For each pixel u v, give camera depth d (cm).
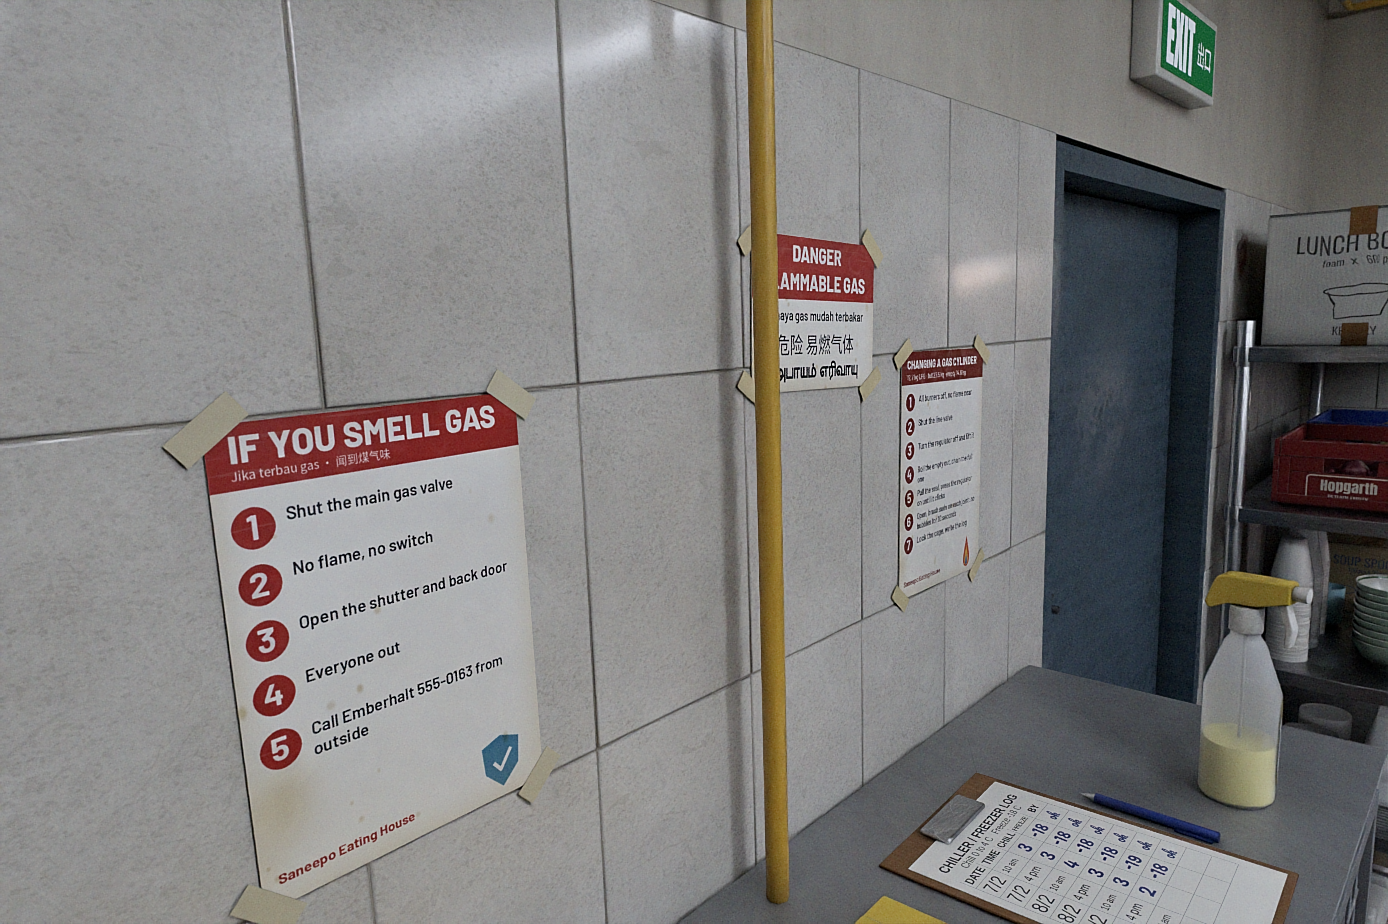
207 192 48.9
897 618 108.6
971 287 115.7
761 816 91.4
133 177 46.3
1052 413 139.7
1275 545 280.4
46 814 45.8
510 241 63.5
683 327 77.2
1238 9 200.0
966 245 113.8
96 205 45.2
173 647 49.5
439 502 60.7
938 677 117.9
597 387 70.6
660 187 73.8
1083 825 94.2
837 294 93.2
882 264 99.6
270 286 51.8
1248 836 92.1
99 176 45.2
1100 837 92.0
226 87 49.2
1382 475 201.0
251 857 53.6
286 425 52.8
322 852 56.6
